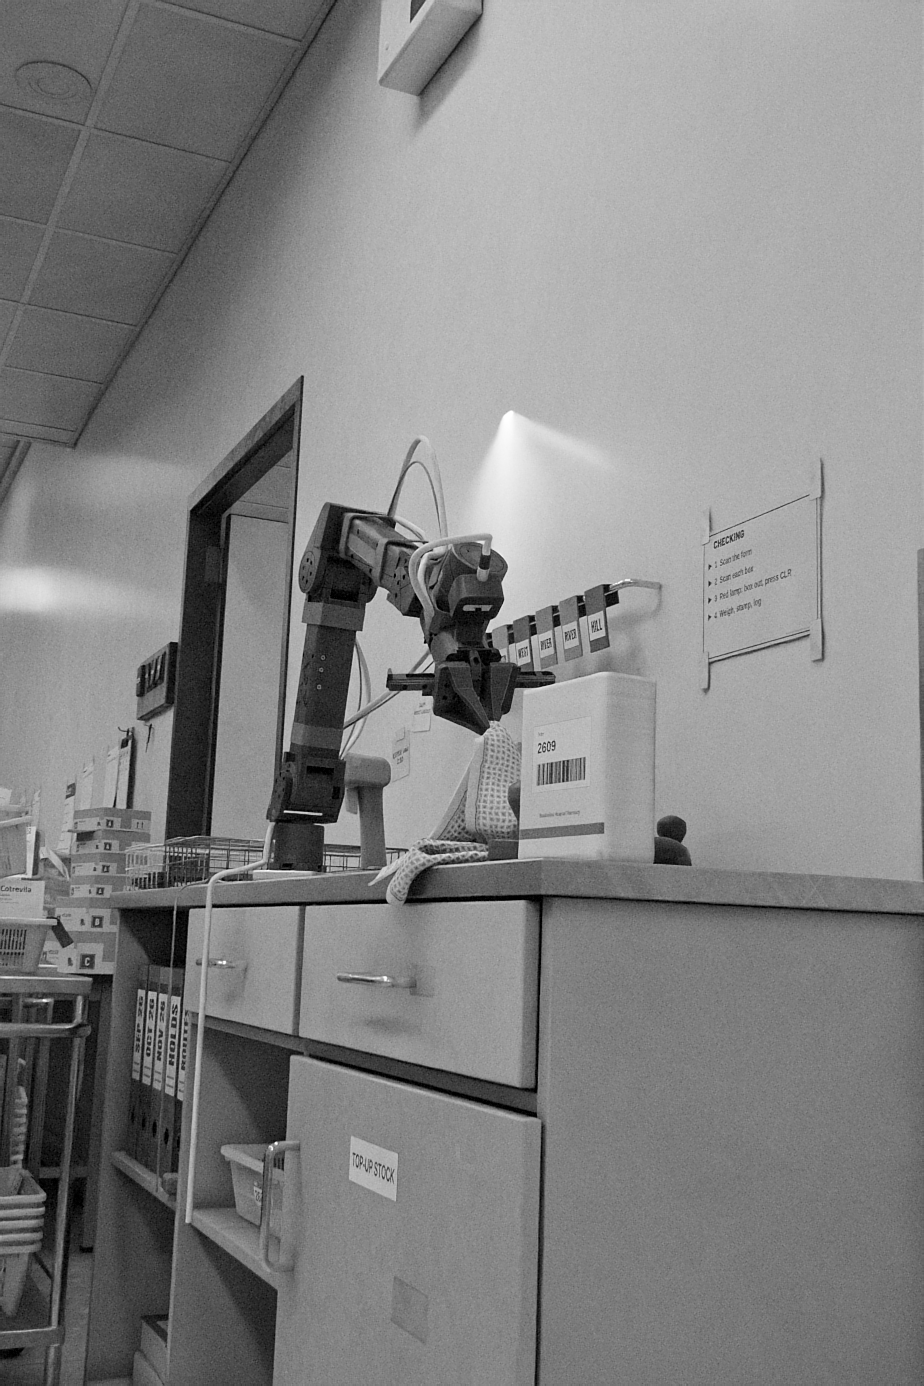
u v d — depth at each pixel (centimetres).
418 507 248.5
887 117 143.1
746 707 154.8
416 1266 122.2
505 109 231.3
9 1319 220.7
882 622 136.2
